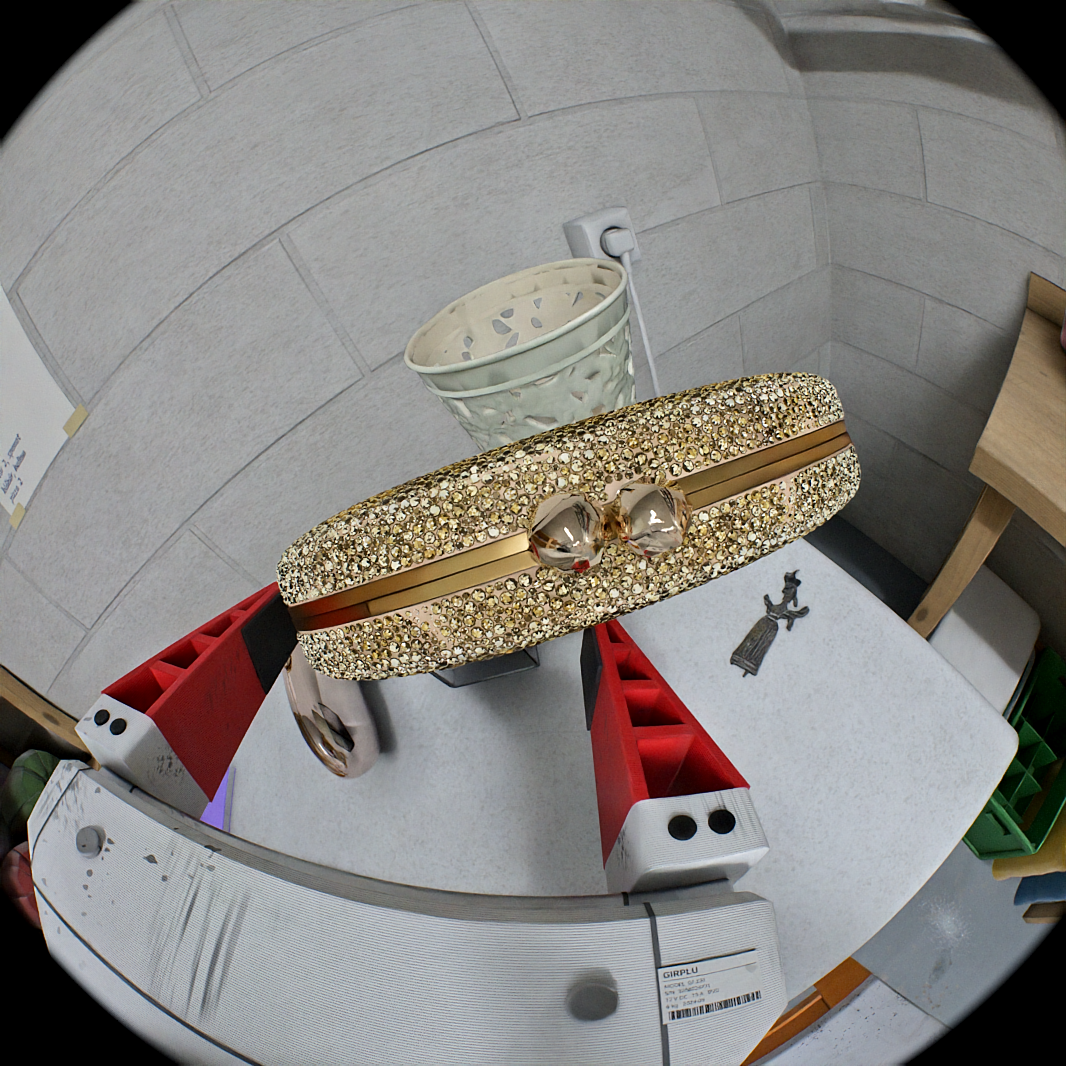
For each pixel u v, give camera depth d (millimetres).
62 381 240
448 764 290
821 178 564
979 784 132
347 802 287
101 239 197
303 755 329
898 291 592
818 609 270
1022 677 479
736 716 247
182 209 240
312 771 315
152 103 137
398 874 235
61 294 194
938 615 428
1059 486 181
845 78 325
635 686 82
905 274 550
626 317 228
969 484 654
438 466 563
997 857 299
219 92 178
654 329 605
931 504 799
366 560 79
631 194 461
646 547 65
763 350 751
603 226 430
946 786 147
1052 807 228
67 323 216
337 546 81
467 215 398
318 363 414
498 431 251
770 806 199
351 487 515
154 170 193
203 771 64
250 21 130
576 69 322
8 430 203
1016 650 450
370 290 399
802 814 186
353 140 291
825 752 206
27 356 191
